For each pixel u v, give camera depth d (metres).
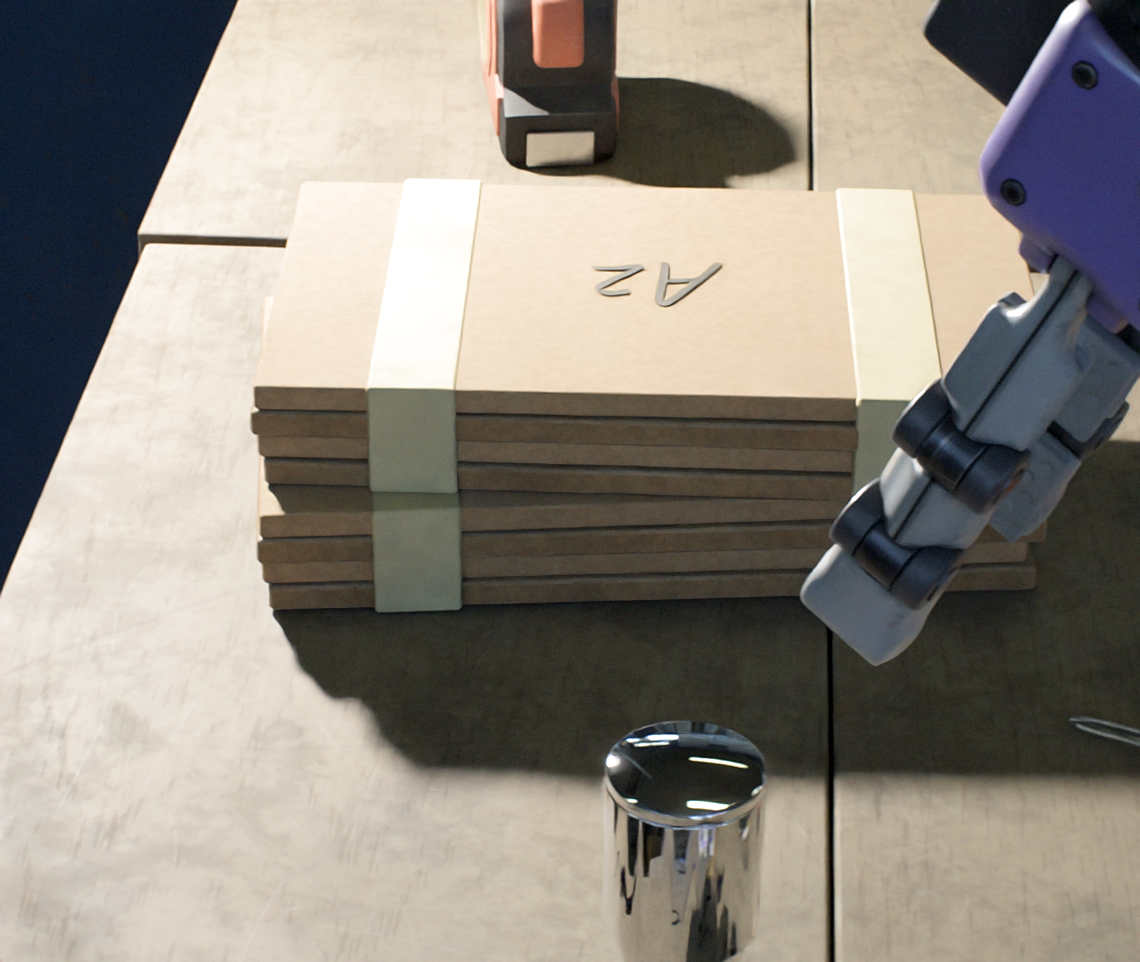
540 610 0.772
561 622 0.767
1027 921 0.664
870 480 0.754
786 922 0.665
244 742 0.722
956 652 0.756
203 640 0.759
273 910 0.667
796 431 0.748
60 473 0.829
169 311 0.911
